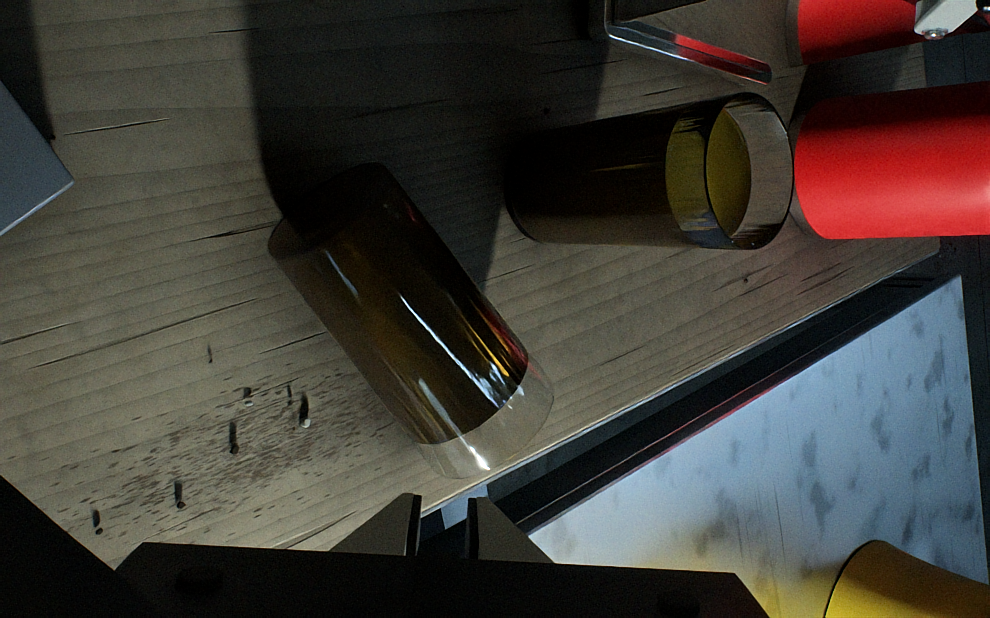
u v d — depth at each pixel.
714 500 0.654
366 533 0.207
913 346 0.832
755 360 0.764
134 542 0.401
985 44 2.918
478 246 0.517
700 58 0.598
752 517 0.684
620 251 0.591
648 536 0.610
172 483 0.411
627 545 0.597
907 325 0.824
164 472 0.409
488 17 0.516
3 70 0.363
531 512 0.572
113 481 0.395
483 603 0.138
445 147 0.500
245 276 0.430
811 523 0.735
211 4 0.415
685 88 0.626
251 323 0.432
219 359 0.423
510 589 0.144
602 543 0.582
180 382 0.412
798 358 0.751
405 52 0.482
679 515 0.630
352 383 0.468
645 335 0.609
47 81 0.373
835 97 0.745
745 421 0.674
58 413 0.380
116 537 0.396
